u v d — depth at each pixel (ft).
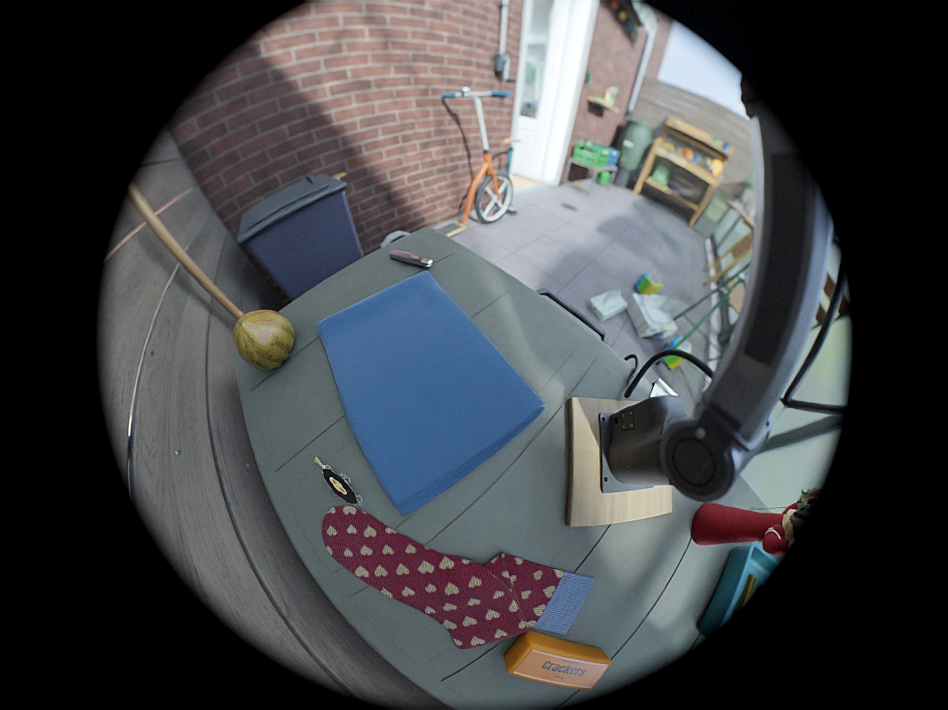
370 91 1.846
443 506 0.609
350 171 2.647
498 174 3.843
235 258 1.779
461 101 2.804
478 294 1.117
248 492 0.574
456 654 0.292
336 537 0.497
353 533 0.516
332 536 0.496
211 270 1.143
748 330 0.213
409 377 0.844
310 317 1.013
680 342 2.487
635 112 5.928
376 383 0.822
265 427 0.681
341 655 0.239
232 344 1.122
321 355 0.893
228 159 1.220
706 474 0.253
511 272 3.882
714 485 0.228
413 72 1.928
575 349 0.959
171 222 0.631
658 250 5.029
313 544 0.470
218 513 0.359
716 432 0.247
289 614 0.269
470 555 0.515
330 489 0.594
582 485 0.609
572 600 0.396
